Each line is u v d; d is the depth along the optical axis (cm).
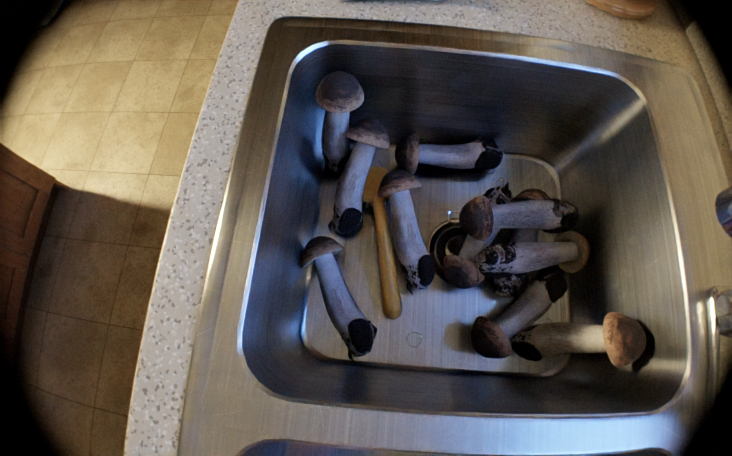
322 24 36.9
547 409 27.0
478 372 43.4
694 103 34.6
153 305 27.9
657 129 33.3
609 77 36.1
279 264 35.6
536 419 25.1
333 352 44.3
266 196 31.0
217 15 159.1
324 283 42.5
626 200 37.1
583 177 45.8
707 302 27.0
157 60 150.6
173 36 155.2
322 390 29.1
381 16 37.7
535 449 24.4
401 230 43.1
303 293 46.0
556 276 44.2
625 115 37.6
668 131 33.3
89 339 112.5
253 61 35.7
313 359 42.6
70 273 119.8
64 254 122.0
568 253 41.7
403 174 42.4
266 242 31.6
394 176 42.2
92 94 145.4
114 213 127.2
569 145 47.3
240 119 33.4
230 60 35.8
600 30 37.8
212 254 28.9
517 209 41.5
